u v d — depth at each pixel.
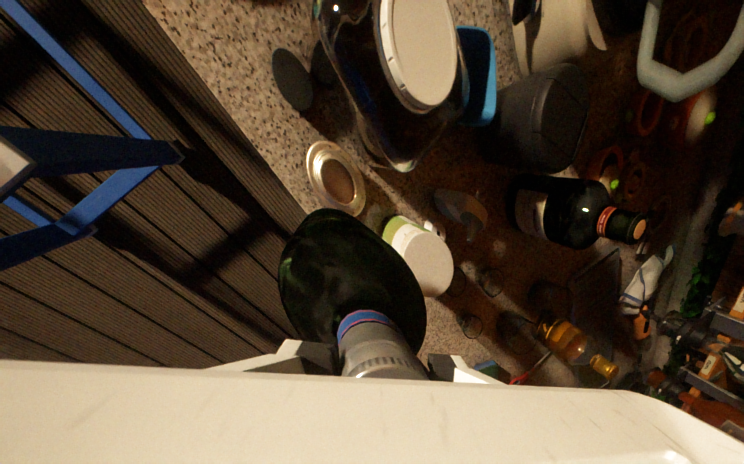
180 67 0.657
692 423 0.077
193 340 1.025
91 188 0.713
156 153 0.581
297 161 0.327
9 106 0.607
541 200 0.386
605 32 0.281
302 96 0.288
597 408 0.075
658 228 0.635
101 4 0.572
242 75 0.272
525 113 0.286
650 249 0.680
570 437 0.059
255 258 0.962
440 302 0.529
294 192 0.343
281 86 0.278
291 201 0.891
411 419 0.050
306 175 0.338
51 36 0.495
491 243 0.495
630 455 0.060
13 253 0.516
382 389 0.056
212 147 0.753
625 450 0.060
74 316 0.852
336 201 0.340
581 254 0.599
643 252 0.668
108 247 0.791
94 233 0.763
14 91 0.592
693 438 0.072
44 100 0.612
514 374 0.776
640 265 0.703
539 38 0.305
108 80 0.629
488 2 0.309
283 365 0.073
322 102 0.305
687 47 0.399
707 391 0.630
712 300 0.749
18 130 0.307
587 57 0.298
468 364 0.672
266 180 0.838
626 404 0.083
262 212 0.879
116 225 0.770
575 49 0.292
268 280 1.003
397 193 0.388
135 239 0.802
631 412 0.079
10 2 0.463
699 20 0.382
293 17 0.264
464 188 0.420
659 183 0.565
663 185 0.572
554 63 0.315
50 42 0.497
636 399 0.089
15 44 0.563
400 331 0.121
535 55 0.321
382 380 0.060
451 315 0.559
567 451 0.054
